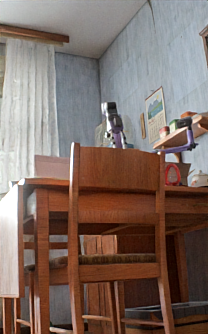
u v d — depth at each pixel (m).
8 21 3.509
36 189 1.552
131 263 1.522
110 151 1.491
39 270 1.463
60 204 1.581
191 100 2.710
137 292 2.457
